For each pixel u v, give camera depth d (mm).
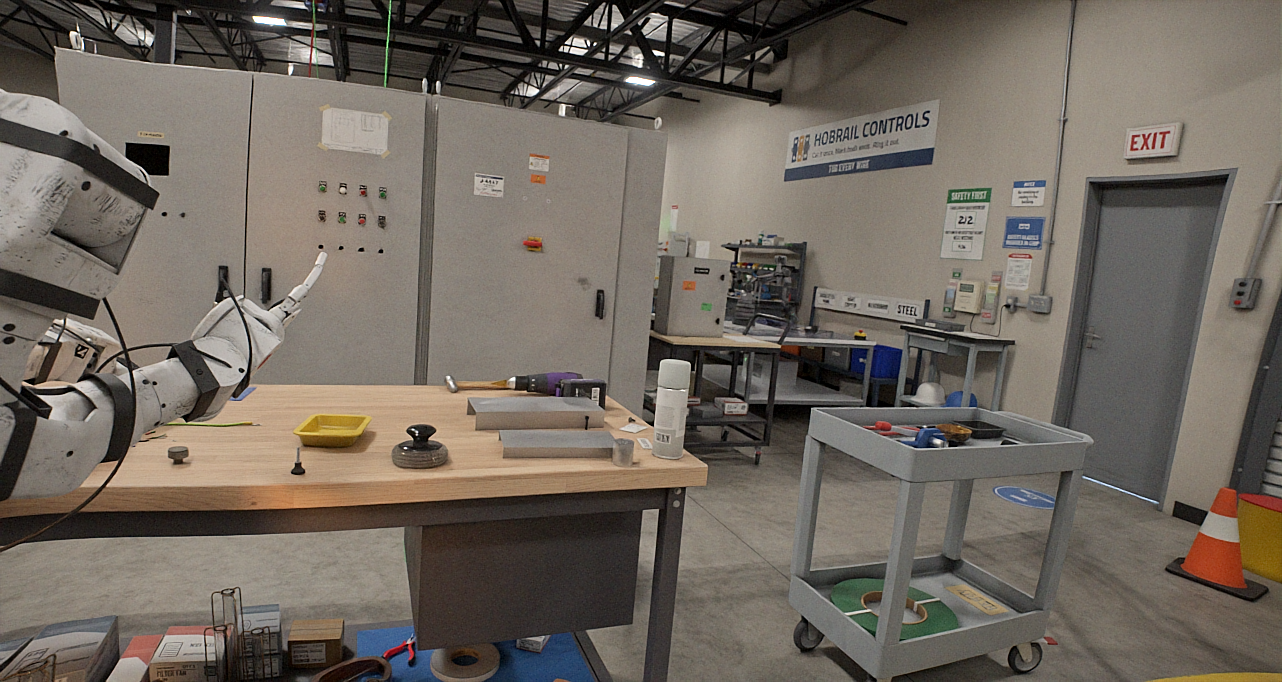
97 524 1012
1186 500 3873
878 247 6523
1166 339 4150
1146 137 4093
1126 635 2479
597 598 1504
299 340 3055
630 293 3625
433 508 1205
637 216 3568
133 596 2176
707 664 2165
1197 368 3840
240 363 877
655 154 3547
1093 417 4631
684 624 2389
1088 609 2678
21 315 583
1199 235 3977
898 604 1858
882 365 5839
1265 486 3524
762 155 8492
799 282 7547
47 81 10527
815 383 6311
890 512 3701
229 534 1089
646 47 7534
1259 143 3646
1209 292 3792
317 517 1136
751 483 3969
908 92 6198
